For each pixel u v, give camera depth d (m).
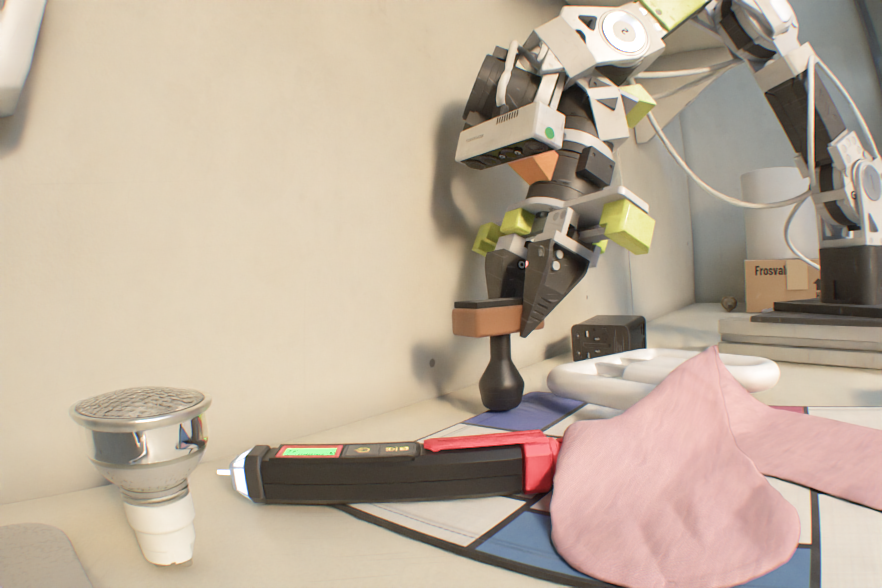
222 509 0.190
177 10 0.226
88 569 0.123
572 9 0.332
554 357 0.562
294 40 0.294
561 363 0.521
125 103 0.210
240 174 0.270
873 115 0.895
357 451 0.200
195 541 0.159
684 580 0.115
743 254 1.202
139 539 0.129
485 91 0.348
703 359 0.243
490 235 0.408
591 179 0.340
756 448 0.204
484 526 0.172
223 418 0.260
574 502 0.174
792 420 0.232
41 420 0.177
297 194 0.302
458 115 0.433
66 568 0.097
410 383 0.382
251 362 0.276
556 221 0.326
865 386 0.279
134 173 0.218
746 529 0.134
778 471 0.173
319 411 0.314
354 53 0.336
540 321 0.323
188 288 0.246
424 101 0.397
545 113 0.296
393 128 0.369
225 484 0.218
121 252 0.215
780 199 0.885
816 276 0.796
